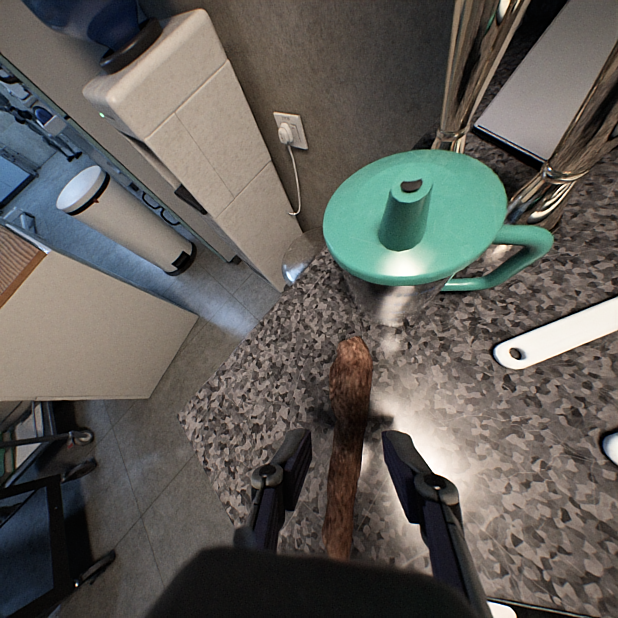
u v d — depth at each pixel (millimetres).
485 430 125
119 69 484
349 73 417
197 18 464
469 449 124
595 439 110
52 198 3497
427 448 130
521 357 131
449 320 153
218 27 535
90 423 1418
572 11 145
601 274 135
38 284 786
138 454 1215
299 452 87
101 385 1080
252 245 920
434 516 52
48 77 623
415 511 67
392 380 150
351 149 553
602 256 138
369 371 135
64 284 844
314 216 982
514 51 229
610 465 106
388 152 491
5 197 4270
